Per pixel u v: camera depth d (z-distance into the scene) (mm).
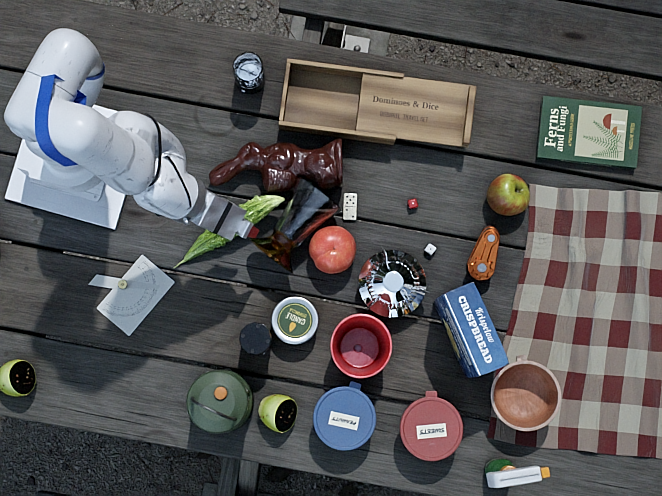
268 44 2376
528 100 2368
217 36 2377
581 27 2702
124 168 1906
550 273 2332
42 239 2333
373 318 2226
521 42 2697
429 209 2344
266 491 3025
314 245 2269
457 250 2336
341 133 2313
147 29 2377
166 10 3150
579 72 3141
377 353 2307
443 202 2346
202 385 2138
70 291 2323
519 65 3142
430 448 2231
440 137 2312
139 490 3023
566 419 2302
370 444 2297
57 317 2318
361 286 2281
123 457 3031
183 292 2324
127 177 1921
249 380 2308
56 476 3026
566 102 2351
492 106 2366
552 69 3142
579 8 2706
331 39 2902
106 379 2306
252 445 2295
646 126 2364
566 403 2303
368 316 2226
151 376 2307
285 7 2702
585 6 2707
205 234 2298
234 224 2139
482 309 2155
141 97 2363
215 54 2373
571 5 2707
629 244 2318
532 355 2316
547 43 2698
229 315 2320
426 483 2290
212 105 2367
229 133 2357
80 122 1821
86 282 2325
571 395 2300
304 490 3026
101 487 3023
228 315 2320
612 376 2313
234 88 2366
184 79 2367
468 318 2154
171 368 2309
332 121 2356
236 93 2365
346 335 2311
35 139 1883
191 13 3150
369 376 2215
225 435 2297
